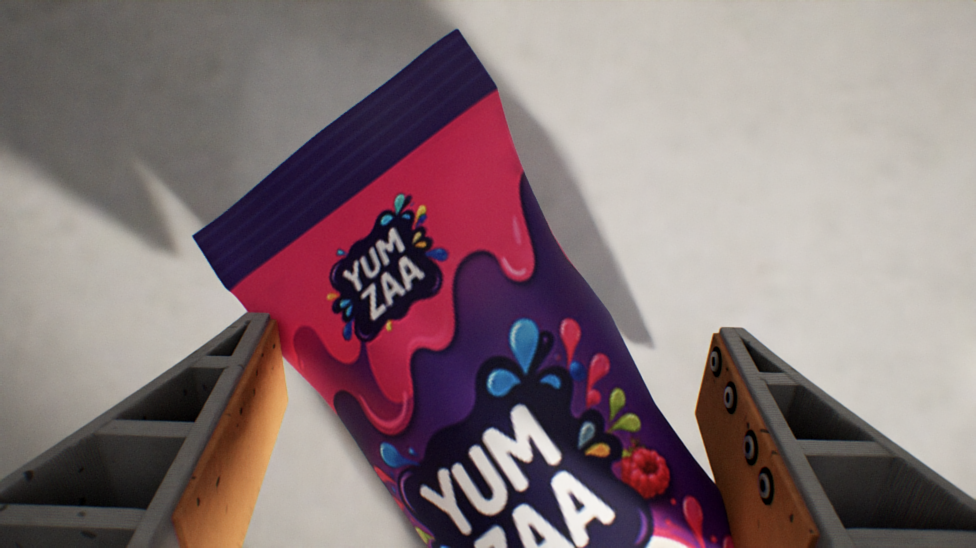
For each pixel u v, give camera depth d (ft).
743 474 0.349
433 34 0.480
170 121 0.492
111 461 0.318
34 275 0.494
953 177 0.449
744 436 0.348
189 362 0.355
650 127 0.466
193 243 0.486
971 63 0.452
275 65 0.488
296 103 0.485
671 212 0.462
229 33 0.492
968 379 0.443
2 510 0.270
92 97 0.497
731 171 0.460
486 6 0.478
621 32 0.470
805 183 0.456
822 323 0.451
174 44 0.494
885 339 0.448
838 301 0.451
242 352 0.364
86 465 0.309
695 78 0.465
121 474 0.321
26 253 0.495
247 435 0.353
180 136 0.491
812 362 0.451
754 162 0.460
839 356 0.449
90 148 0.496
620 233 0.464
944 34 0.454
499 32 0.477
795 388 0.358
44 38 0.502
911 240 0.449
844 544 0.268
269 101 0.487
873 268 0.450
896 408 0.445
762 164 0.459
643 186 0.464
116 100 0.496
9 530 0.266
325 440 0.472
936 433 0.443
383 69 0.482
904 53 0.455
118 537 0.268
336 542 0.469
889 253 0.450
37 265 0.494
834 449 0.316
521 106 0.473
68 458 0.300
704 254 0.459
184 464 0.293
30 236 0.496
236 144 0.487
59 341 0.490
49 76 0.501
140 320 0.487
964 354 0.444
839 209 0.454
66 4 0.502
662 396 0.457
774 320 0.454
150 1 0.497
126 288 0.488
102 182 0.494
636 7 0.470
